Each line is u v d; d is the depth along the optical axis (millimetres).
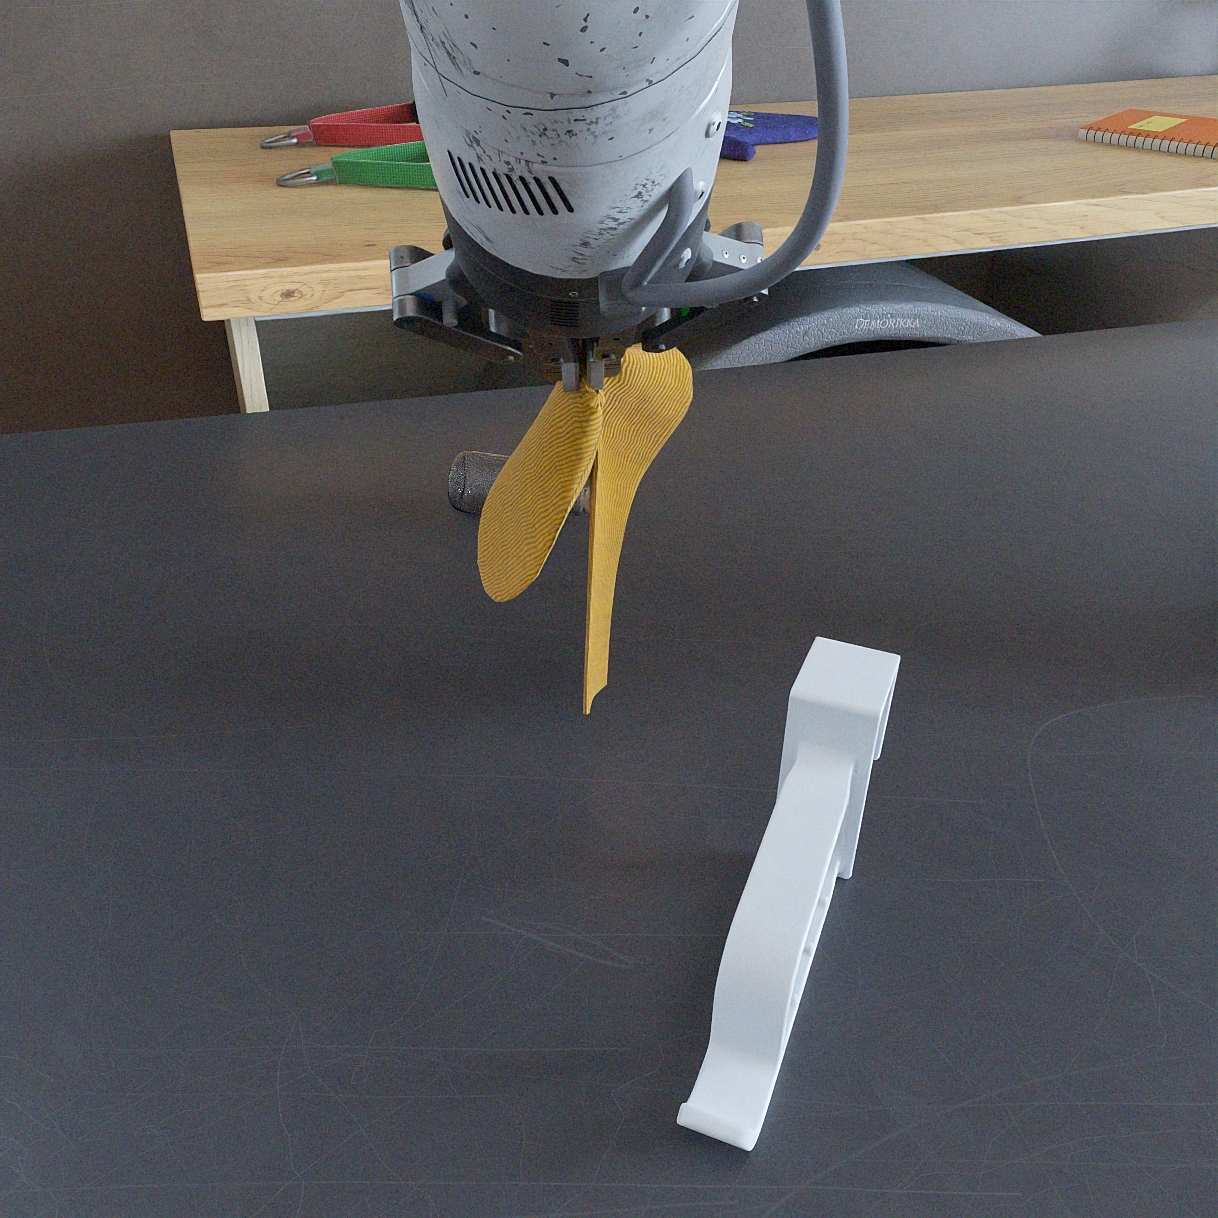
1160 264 1354
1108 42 1543
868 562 687
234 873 472
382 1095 390
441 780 521
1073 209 1042
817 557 691
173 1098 389
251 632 616
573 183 248
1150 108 1401
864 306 1110
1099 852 491
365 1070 398
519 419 851
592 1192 364
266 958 437
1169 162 1164
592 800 511
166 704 564
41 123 1195
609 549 540
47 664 589
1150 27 1552
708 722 558
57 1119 382
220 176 1062
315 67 1248
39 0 1141
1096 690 586
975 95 1469
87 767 525
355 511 730
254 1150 374
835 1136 381
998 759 540
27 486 749
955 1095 394
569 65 207
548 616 633
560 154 237
